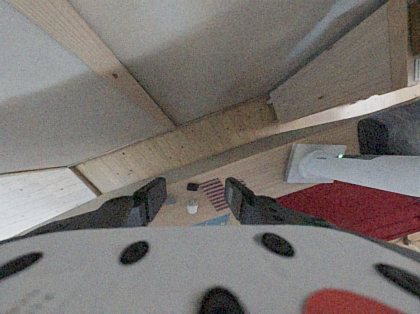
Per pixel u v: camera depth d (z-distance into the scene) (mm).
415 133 297
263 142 862
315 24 422
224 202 374
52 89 318
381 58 467
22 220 1305
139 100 486
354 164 231
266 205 52
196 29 294
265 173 358
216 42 352
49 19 187
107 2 198
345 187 994
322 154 314
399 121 287
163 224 390
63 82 309
